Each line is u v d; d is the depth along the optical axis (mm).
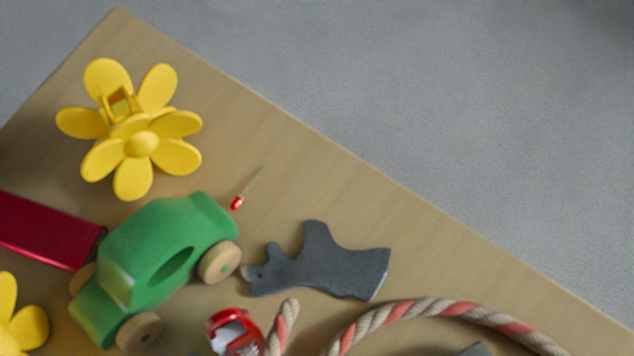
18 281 366
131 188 368
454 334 350
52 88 396
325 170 376
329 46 980
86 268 338
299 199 372
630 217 896
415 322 352
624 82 947
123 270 314
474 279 357
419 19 986
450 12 987
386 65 969
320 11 996
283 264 359
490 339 348
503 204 908
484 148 930
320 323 354
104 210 375
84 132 349
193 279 363
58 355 355
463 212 907
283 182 375
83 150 385
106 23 406
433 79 960
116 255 315
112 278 323
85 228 361
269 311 357
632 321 860
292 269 358
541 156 923
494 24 979
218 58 982
